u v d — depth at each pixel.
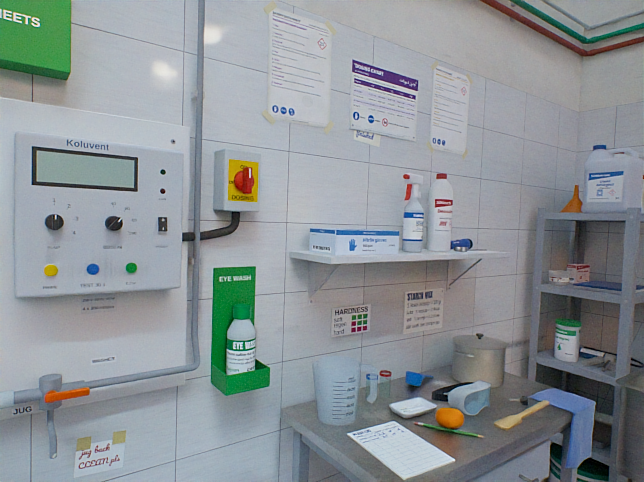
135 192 0.885
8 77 0.845
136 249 0.893
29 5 0.805
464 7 1.628
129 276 0.888
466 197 1.702
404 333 1.537
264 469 1.237
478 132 1.723
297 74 1.222
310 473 1.334
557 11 2.017
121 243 0.875
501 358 1.436
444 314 1.666
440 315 1.647
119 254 0.874
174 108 1.032
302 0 1.219
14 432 0.885
